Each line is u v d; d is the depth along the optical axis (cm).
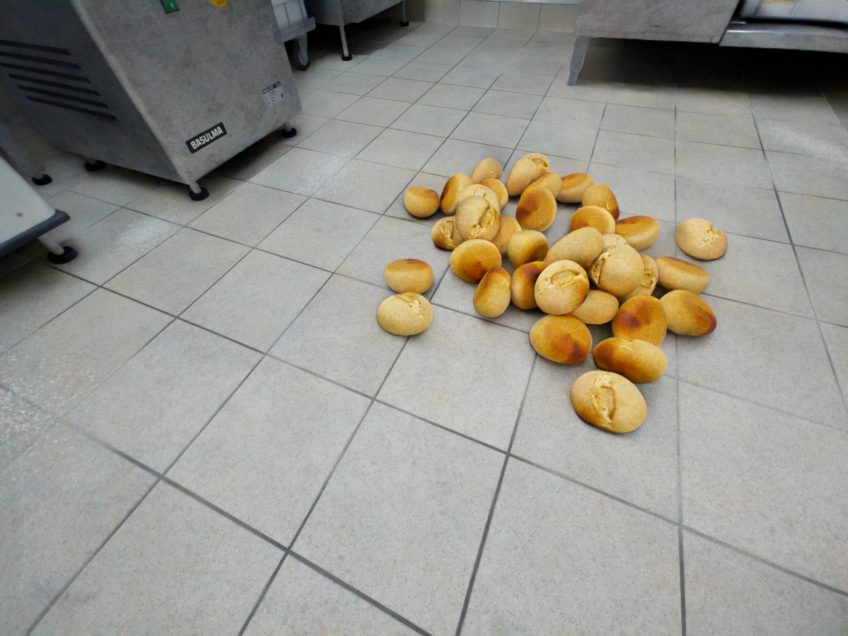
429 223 79.8
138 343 60.9
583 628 36.1
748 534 40.8
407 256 72.9
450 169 94.4
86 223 83.8
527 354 57.0
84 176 97.6
